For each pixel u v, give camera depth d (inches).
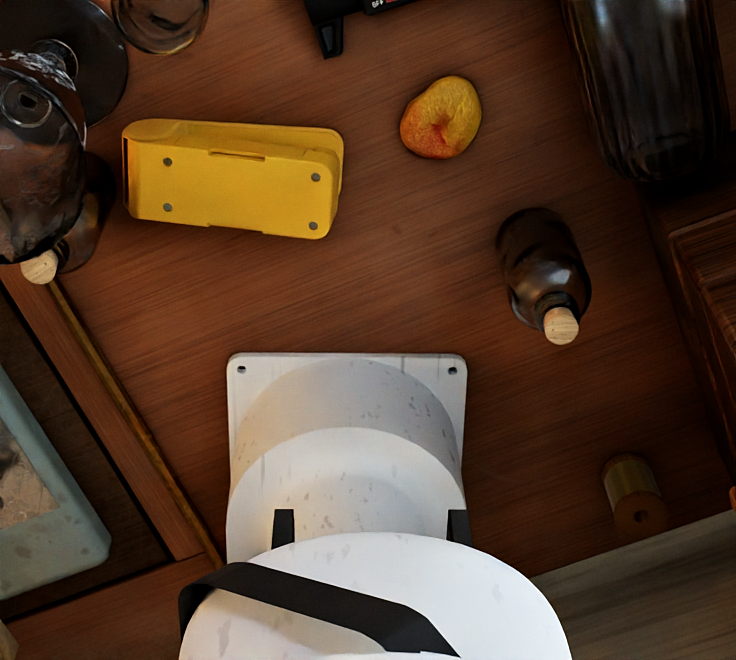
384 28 24.37
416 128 24.80
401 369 27.61
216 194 24.06
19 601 30.60
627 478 28.18
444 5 24.19
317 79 24.82
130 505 29.36
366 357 27.47
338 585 9.05
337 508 24.15
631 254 26.67
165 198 24.24
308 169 23.58
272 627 8.82
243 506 25.86
